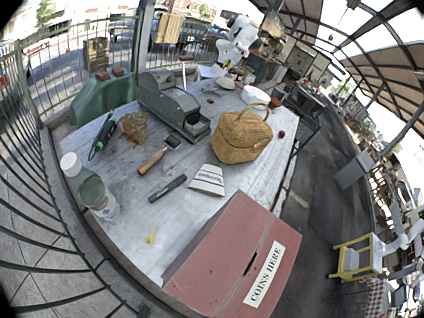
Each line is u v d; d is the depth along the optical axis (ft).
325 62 13.524
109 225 0.903
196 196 1.336
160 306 1.867
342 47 21.165
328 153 9.145
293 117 3.442
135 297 1.739
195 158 1.600
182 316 1.998
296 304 2.611
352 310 2.155
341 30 13.249
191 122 1.684
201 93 2.575
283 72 16.110
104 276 1.740
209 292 0.358
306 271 3.412
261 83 13.643
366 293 2.693
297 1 11.179
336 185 6.976
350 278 2.711
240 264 0.449
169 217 1.137
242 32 1.814
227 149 1.572
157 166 1.389
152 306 1.738
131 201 1.097
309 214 4.946
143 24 3.885
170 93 1.564
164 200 1.212
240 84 3.610
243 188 1.558
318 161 7.707
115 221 0.944
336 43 22.349
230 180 1.569
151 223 1.054
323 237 4.438
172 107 1.569
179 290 0.338
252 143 1.478
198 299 0.333
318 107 5.066
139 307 1.599
